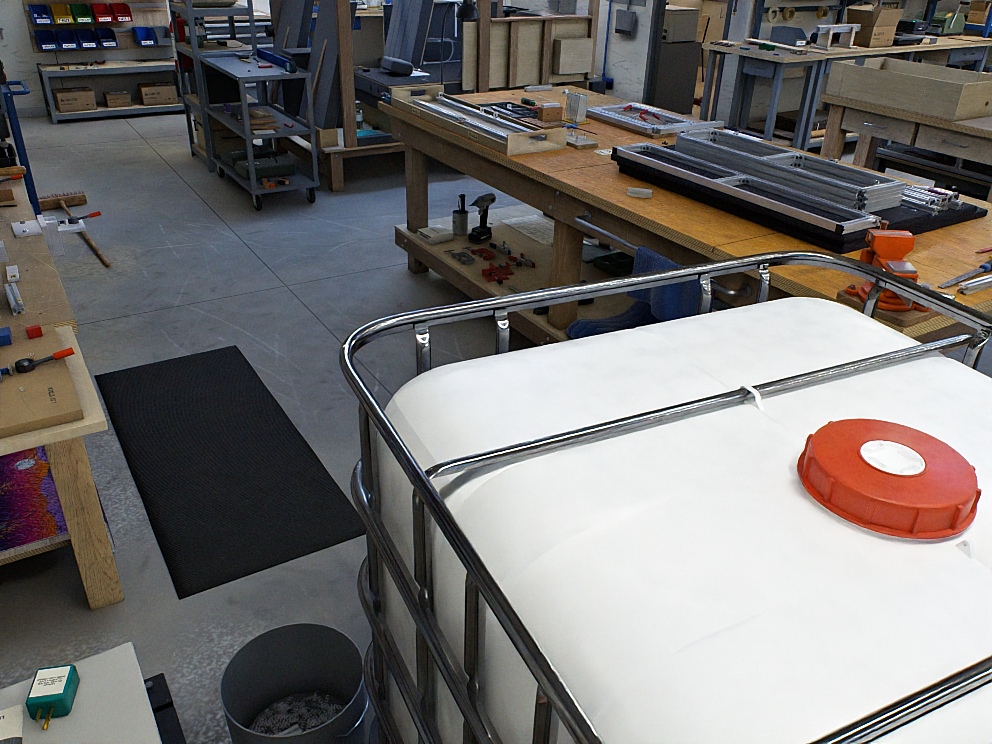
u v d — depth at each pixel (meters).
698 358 1.275
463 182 6.172
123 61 7.731
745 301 2.468
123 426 3.129
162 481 2.836
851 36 6.674
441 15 7.079
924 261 2.400
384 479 1.202
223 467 2.917
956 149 4.254
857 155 5.112
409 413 1.168
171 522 2.647
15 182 2.825
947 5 8.226
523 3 9.516
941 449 0.981
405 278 4.501
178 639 2.229
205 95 5.827
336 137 5.716
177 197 5.650
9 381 1.379
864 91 4.570
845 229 2.381
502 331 1.371
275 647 1.819
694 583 0.849
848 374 1.256
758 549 0.886
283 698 1.875
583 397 1.158
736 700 0.713
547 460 1.020
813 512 0.945
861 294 2.082
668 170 2.899
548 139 3.403
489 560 0.931
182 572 2.449
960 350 3.917
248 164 5.249
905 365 1.273
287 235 5.047
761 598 0.827
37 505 2.396
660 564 0.874
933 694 0.707
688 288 2.559
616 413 1.123
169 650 2.195
